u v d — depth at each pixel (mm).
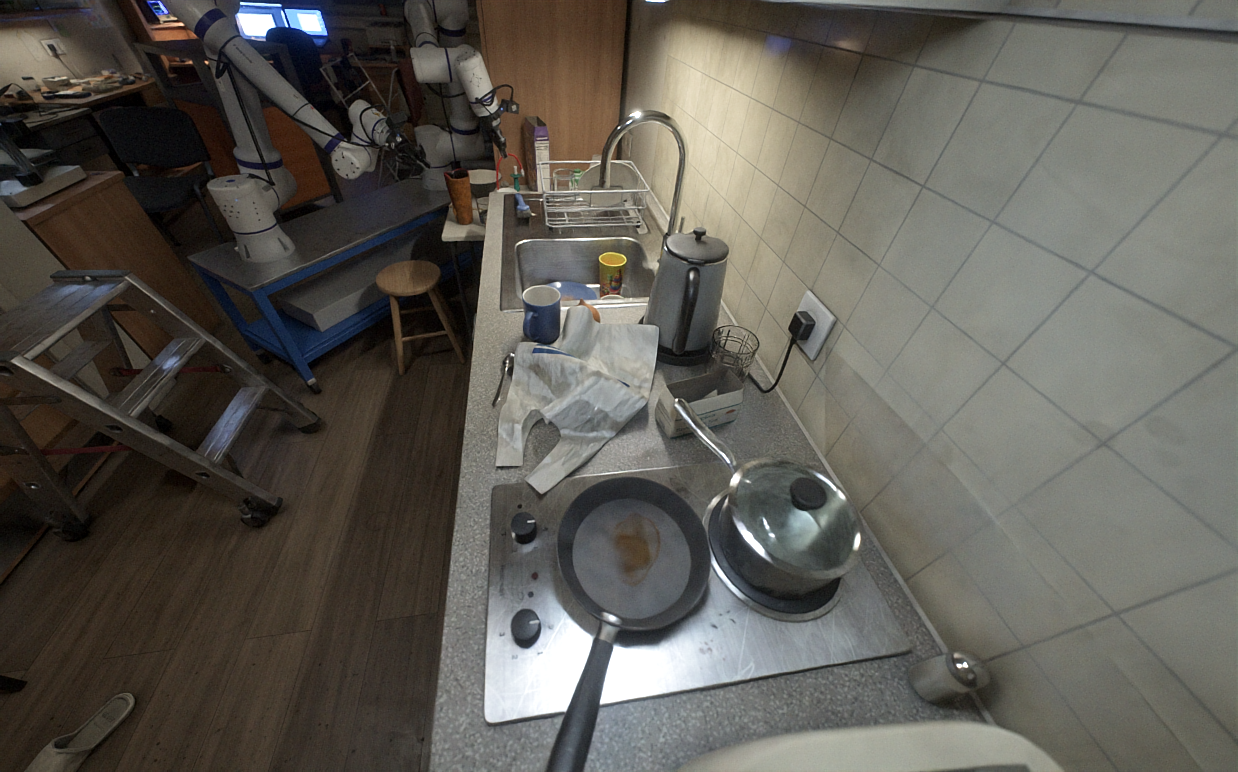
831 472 674
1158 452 314
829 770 275
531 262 1269
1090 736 366
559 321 873
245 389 1595
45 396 1063
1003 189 403
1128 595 336
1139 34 308
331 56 4600
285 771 1056
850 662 482
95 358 1448
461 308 2544
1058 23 353
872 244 563
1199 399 292
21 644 1225
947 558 488
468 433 704
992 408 427
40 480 1282
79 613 1289
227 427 1462
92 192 1698
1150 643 325
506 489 624
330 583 1382
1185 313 296
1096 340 344
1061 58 353
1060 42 353
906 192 507
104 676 1179
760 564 491
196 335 1427
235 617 1299
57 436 1511
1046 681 397
